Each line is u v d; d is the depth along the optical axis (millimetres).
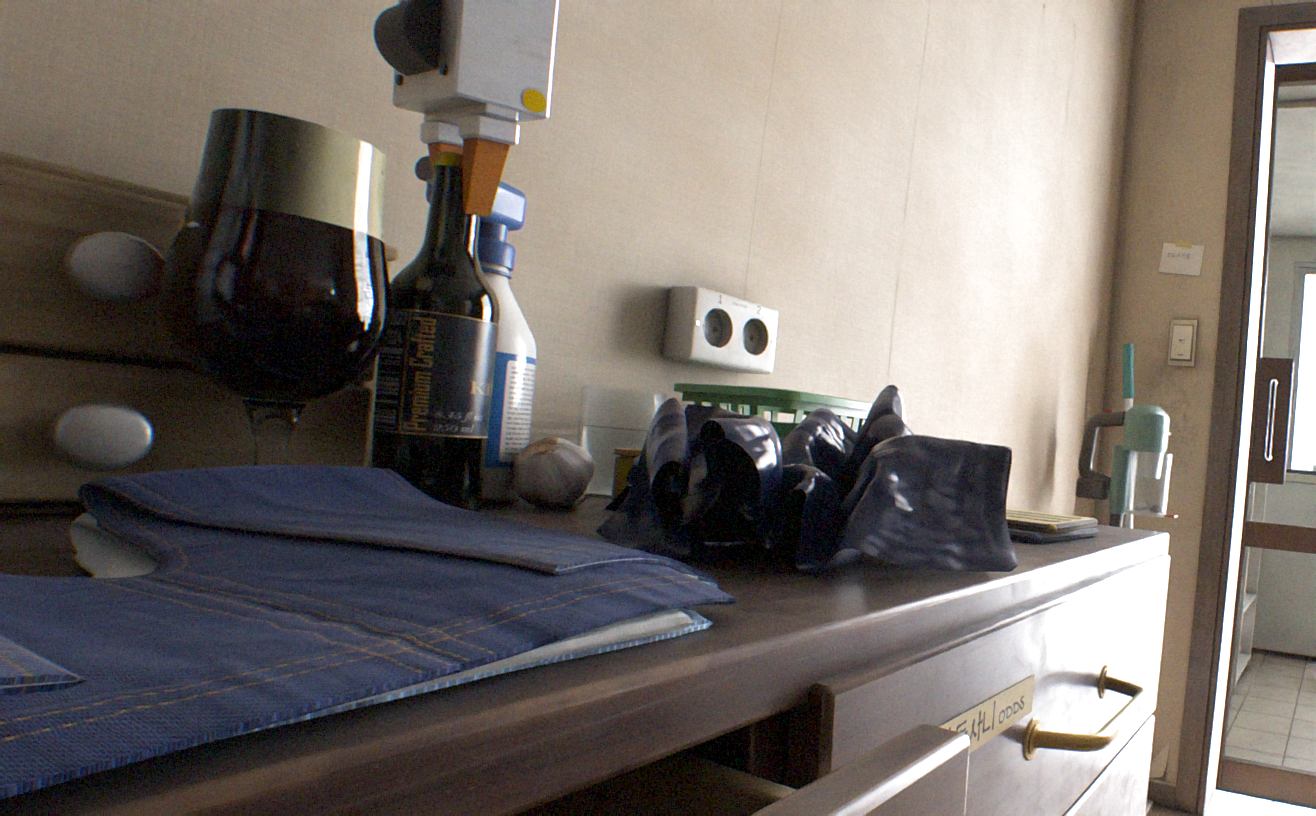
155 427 292
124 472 284
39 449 260
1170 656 1912
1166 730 1909
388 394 352
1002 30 1285
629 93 632
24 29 308
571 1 570
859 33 924
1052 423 1668
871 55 953
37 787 83
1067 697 452
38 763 85
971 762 334
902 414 491
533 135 556
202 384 306
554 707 153
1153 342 1952
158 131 357
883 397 474
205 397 308
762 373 786
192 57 365
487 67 345
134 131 348
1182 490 1915
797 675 230
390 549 205
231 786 102
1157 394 1944
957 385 1257
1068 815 476
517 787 146
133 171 349
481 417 383
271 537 209
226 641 131
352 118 441
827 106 885
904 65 1024
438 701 142
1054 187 1567
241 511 228
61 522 259
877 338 1033
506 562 199
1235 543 1922
